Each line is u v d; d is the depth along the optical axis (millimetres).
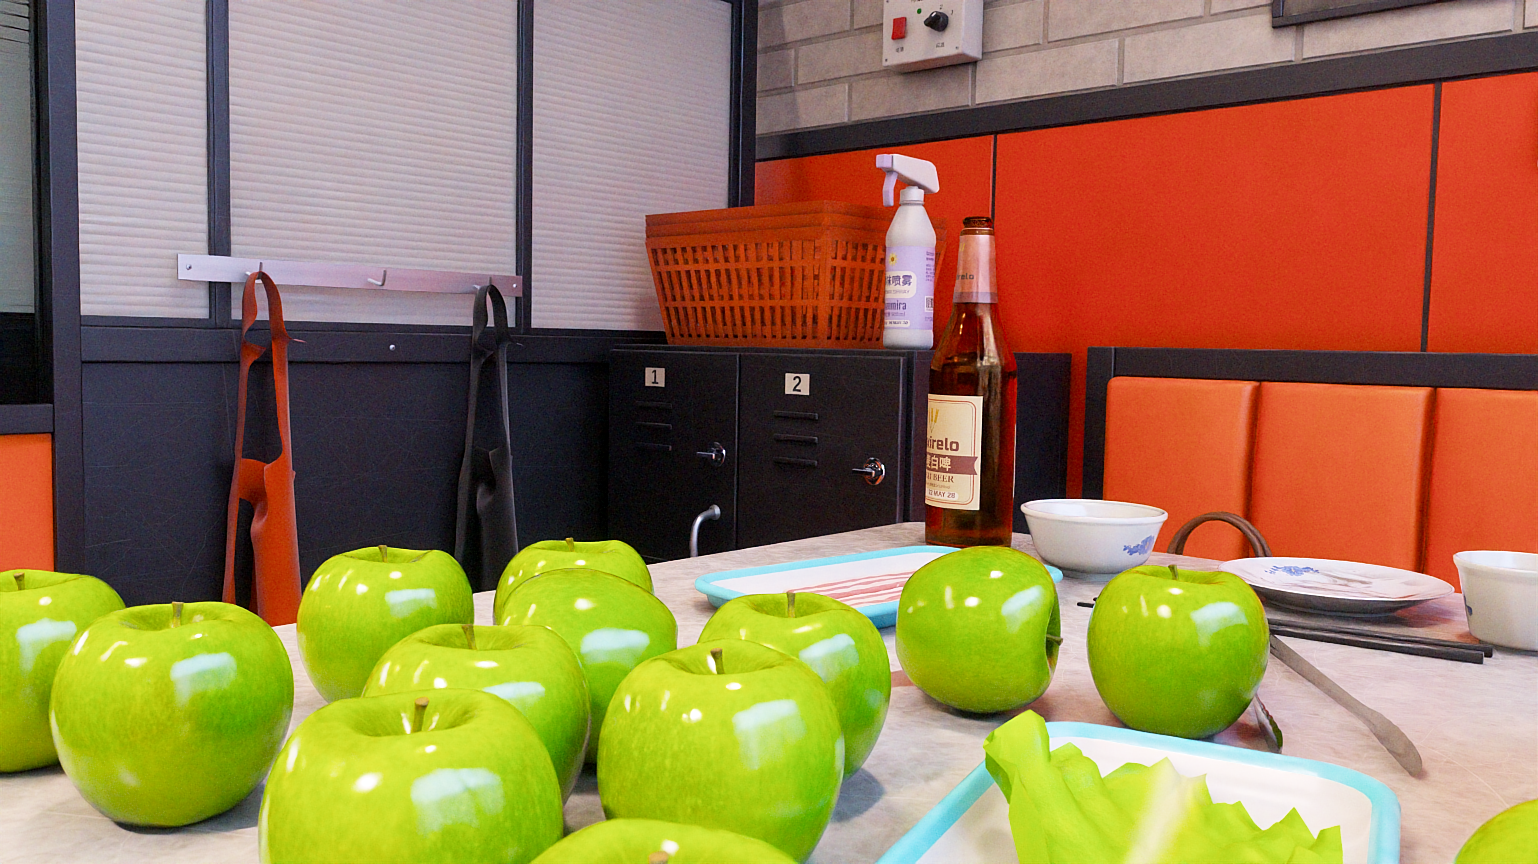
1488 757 529
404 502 1630
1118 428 1594
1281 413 1453
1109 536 888
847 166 2008
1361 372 1422
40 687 460
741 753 355
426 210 1637
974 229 1020
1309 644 728
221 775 417
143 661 404
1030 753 417
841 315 1644
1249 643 523
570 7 1794
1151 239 1657
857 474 1458
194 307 1417
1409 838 438
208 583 1441
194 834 421
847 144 2001
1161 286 1650
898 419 1440
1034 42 1767
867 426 1472
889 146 1952
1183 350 1566
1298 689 630
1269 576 894
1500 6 1369
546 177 1781
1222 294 1594
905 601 571
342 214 1546
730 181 2056
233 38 1431
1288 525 1442
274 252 1482
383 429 1601
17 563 1214
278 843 301
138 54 1354
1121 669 534
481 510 1663
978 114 1830
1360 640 723
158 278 1385
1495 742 550
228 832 424
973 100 1843
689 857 248
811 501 1537
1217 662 518
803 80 2066
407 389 1624
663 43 1935
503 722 326
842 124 2015
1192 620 520
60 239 1224
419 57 1614
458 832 299
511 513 1670
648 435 1740
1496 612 715
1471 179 1395
